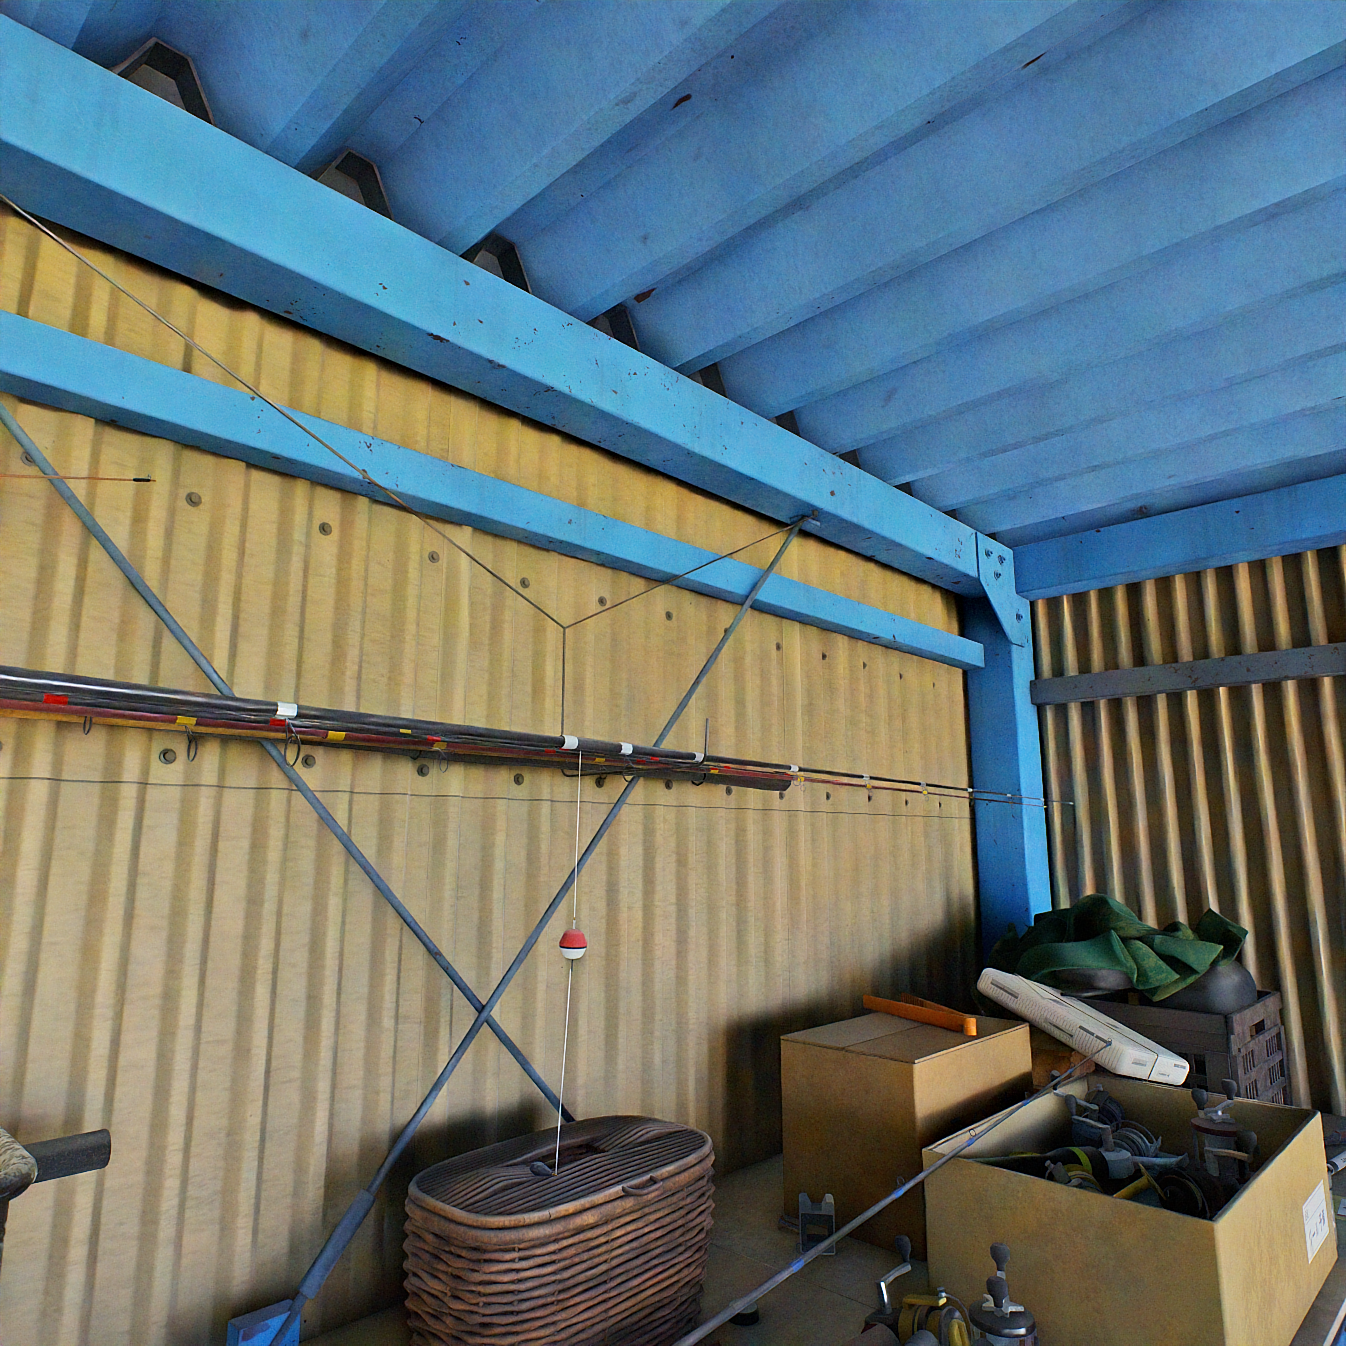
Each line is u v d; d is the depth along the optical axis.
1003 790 2.194
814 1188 1.268
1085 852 2.166
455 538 1.248
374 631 1.155
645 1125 1.047
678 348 1.399
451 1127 1.148
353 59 0.863
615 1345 0.866
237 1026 0.979
